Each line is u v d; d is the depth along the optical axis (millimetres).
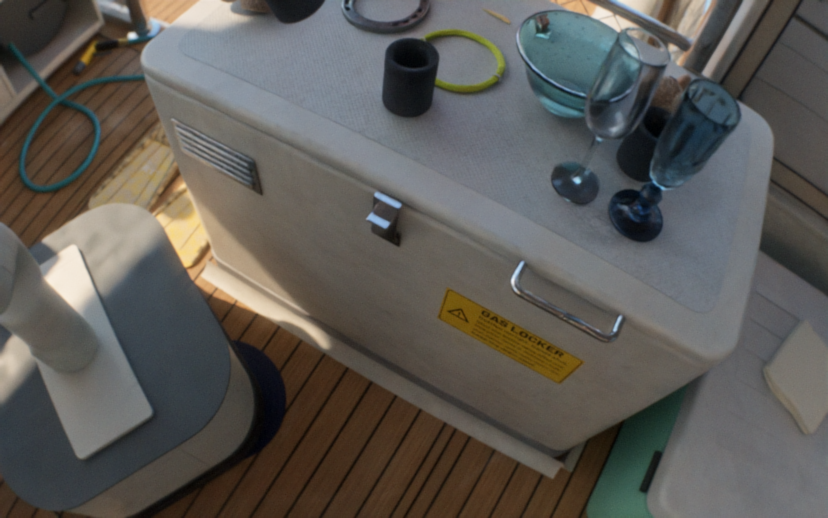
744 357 845
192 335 850
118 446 758
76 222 919
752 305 892
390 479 1067
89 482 726
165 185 1311
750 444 777
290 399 1121
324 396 1131
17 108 1412
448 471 1083
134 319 851
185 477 931
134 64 1507
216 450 919
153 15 1970
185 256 1233
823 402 789
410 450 1096
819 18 1224
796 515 721
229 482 1033
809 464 763
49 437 747
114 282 876
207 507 1005
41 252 886
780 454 770
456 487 1069
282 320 1192
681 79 647
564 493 1075
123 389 789
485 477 1082
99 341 818
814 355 829
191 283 889
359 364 1163
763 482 748
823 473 756
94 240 907
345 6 741
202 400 806
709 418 794
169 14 1975
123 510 863
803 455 770
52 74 1480
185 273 895
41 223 1246
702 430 785
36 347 689
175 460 826
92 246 901
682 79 647
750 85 1014
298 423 1101
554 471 1091
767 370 821
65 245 897
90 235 910
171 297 874
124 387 790
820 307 904
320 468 1065
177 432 780
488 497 1064
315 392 1133
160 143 1363
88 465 737
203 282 1218
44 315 654
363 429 1108
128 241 912
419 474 1076
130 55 1524
